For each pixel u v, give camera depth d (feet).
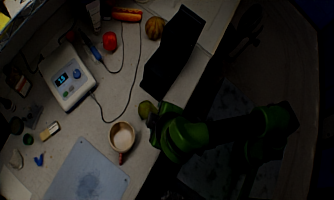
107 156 1.955
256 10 3.465
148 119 1.299
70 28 2.340
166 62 2.078
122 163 1.973
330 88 6.938
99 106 2.111
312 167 5.991
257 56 6.963
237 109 3.049
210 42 2.827
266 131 1.082
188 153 0.896
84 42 2.243
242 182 2.649
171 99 2.368
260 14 3.325
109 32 2.195
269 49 7.356
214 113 2.912
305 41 8.737
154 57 2.065
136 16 2.495
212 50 2.779
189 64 2.609
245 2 8.069
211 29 2.932
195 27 1.946
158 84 2.124
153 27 2.392
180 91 2.436
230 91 3.131
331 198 5.064
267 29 7.829
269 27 7.943
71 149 1.863
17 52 1.652
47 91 1.990
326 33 8.712
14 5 0.850
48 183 1.674
